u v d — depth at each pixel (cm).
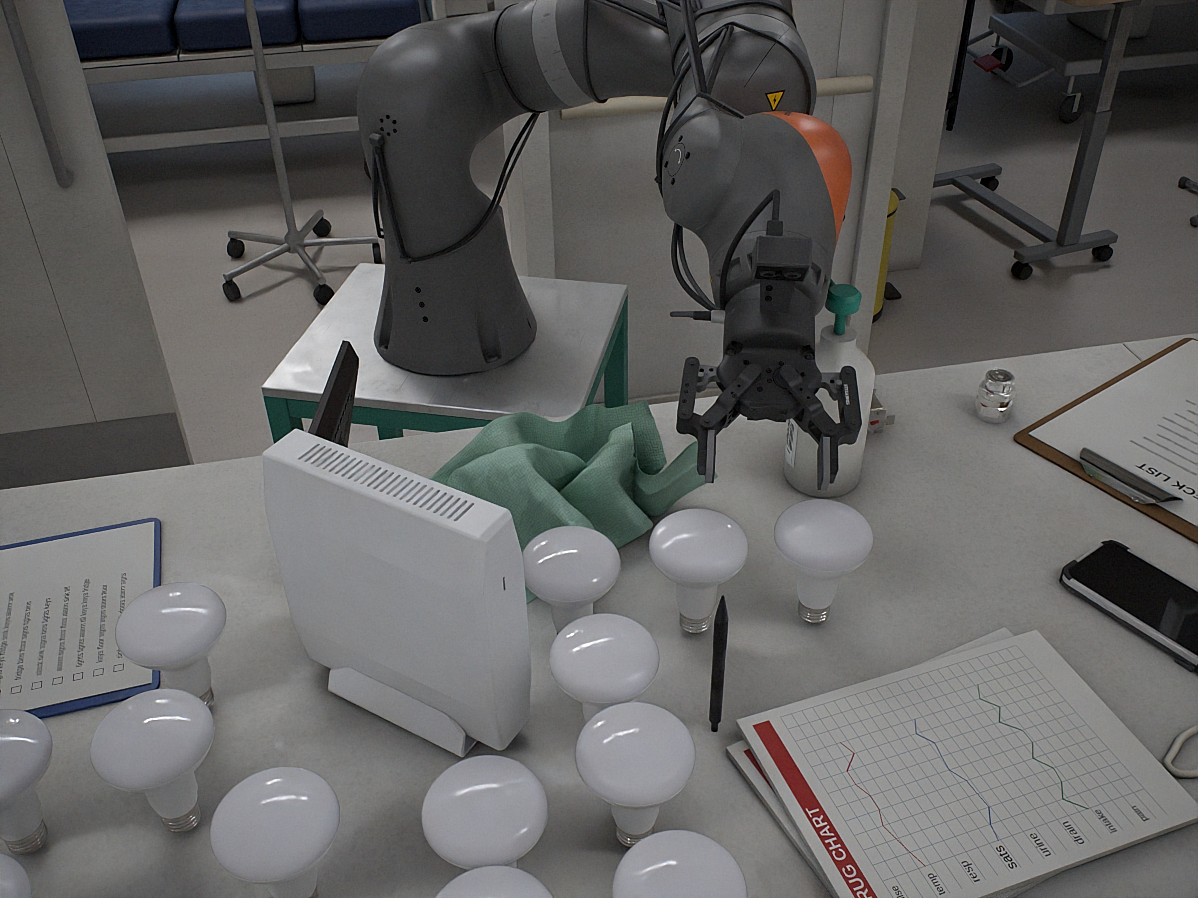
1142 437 117.4
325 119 411.6
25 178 224.8
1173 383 125.1
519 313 167.7
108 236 234.7
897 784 83.1
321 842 69.9
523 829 69.9
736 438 119.1
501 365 166.0
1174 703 90.2
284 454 81.3
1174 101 481.9
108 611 99.7
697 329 287.2
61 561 105.0
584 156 254.7
